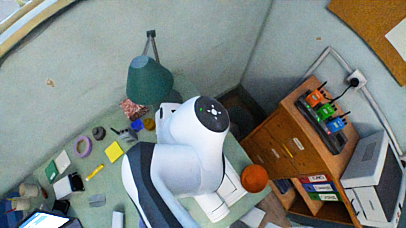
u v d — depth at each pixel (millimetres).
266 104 1324
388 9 182
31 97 322
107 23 359
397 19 172
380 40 273
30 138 417
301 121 588
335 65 570
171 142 293
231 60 1038
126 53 510
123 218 464
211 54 847
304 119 593
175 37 591
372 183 301
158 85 308
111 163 580
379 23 241
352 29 375
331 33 490
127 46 486
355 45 405
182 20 530
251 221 1130
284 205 1131
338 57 518
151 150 196
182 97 719
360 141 526
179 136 250
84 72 443
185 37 623
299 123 584
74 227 429
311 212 788
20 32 156
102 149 601
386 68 306
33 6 199
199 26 608
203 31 649
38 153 509
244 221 1131
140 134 639
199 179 213
